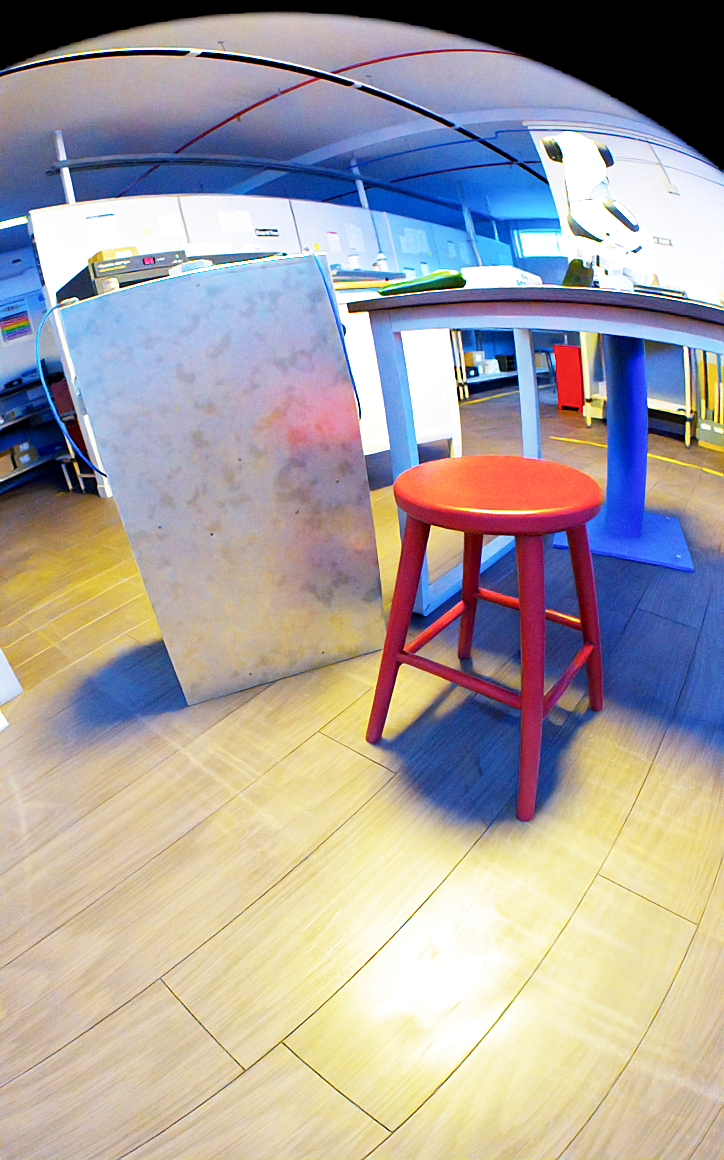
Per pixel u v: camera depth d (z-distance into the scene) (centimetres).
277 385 78.1
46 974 64.4
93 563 202.3
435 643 112.4
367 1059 49.4
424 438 196.1
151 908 72.4
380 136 235.4
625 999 45.6
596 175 54.2
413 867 70.2
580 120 113.8
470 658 105.8
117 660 133.3
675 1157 24.4
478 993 52.9
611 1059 40.1
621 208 53.8
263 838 79.8
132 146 213.1
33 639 156.1
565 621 78.7
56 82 79.9
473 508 54.7
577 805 71.2
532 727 64.9
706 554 123.8
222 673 108.4
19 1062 52.3
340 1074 48.4
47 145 165.6
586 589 70.5
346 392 81.0
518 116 147.5
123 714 113.4
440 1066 46.6
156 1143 42.9
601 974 49.5
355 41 74.7
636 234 57.3
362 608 107.2
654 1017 42.1
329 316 72.3
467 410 354.9
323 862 74.1
